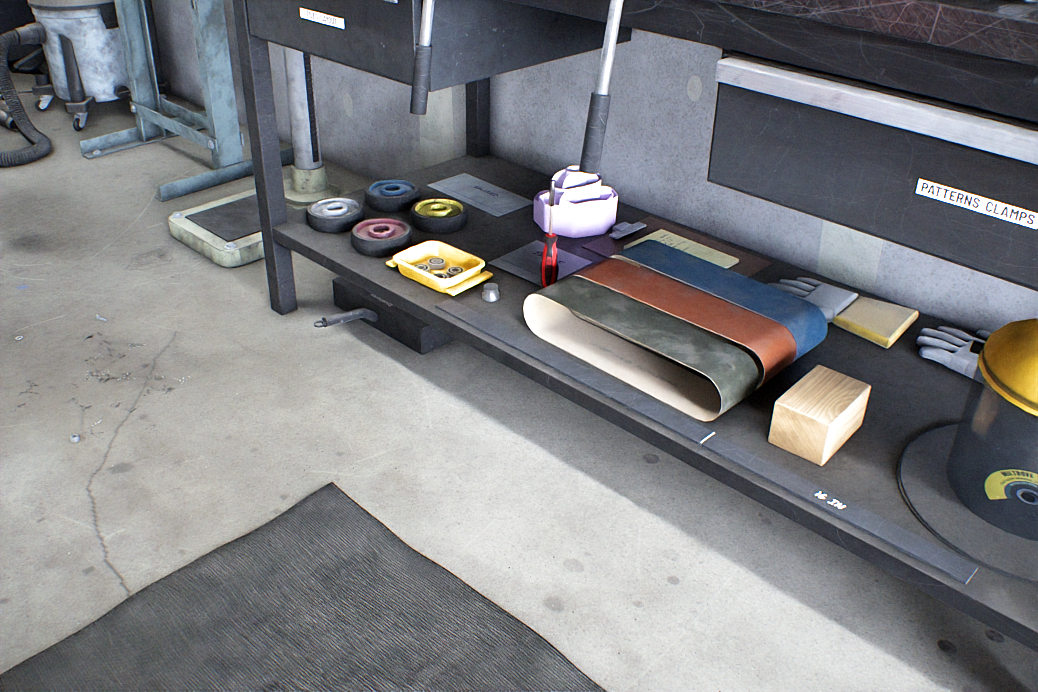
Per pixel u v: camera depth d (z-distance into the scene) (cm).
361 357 202.5
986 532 124.7
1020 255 96.6
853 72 102.4
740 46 110.9
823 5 98.5
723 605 143.5
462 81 159.9
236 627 137.5
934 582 118.6
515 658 133.3
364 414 184.8
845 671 132.8
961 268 170.5
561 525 158.5
